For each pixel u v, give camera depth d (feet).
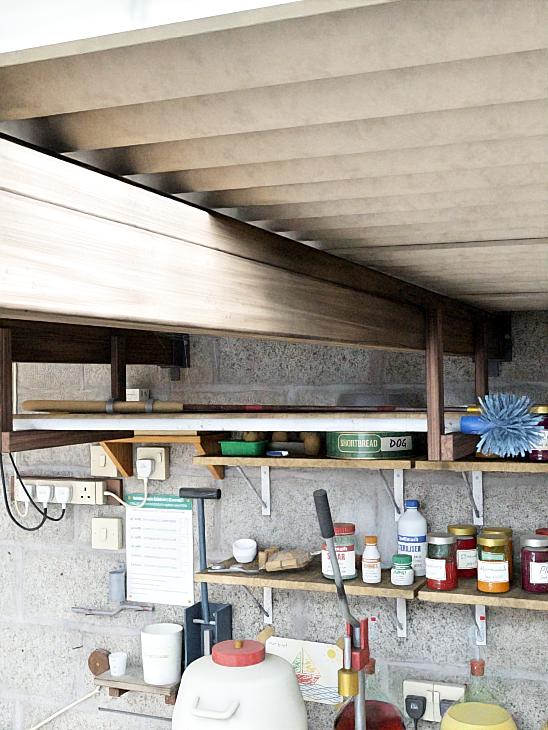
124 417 5.728
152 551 7.932
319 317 3.064
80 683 8.239
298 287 2.890
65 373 8.344
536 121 1.652
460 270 4.099
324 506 5.707
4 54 1.296
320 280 3.091
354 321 3.422
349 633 6.232
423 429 4.732
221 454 7.069
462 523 6.836
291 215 2.648
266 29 1.302
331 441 6.584
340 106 1.556
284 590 7.426
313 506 7.332
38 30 1.241
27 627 8.493
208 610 7.505
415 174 2.210
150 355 7.337
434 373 4.448
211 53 1.359
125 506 8.064
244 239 2.554
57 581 8.361
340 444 6.490
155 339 7.418
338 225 2.840
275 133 1.836
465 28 1.218
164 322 2.095
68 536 8.309
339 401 6.630
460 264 3.859
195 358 7.791
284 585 6.608
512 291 5.186
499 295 5.237
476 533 6.792
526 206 2.581
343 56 1.301
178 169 1.997
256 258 2.628
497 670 6.718
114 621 8.100
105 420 5.545
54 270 1.712
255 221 2.919
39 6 1.208
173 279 2.137
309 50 1.309
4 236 1.582
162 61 1.394
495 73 1.429
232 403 7.644
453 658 6.855
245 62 1.354
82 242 1.798
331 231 3.077
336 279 3.290
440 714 6.715
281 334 2.751
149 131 1.716
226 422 5.198
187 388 7.818
